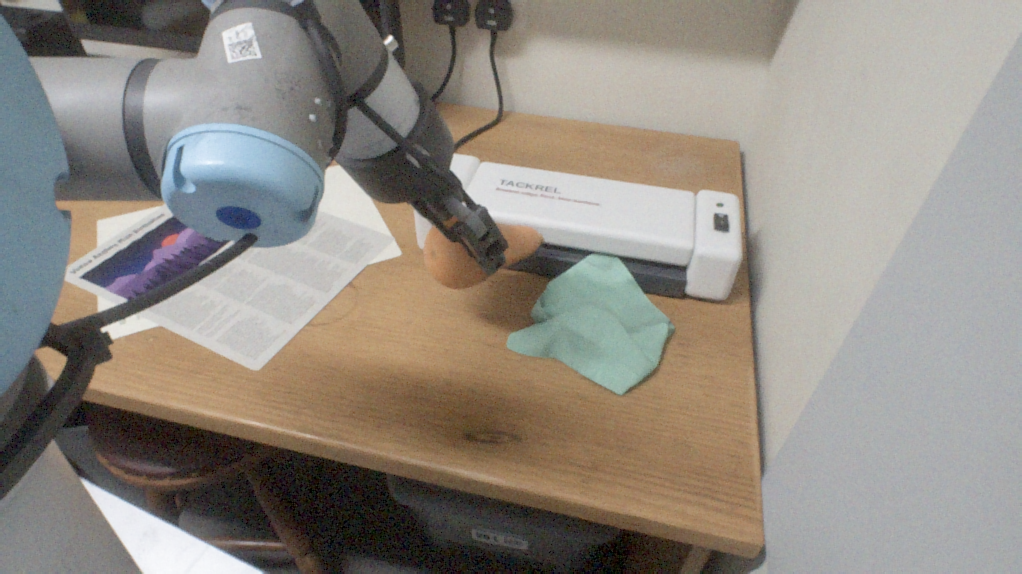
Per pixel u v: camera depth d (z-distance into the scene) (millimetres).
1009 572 85
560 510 468
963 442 102
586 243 599
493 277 634
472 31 855
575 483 463
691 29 785
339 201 728
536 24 827
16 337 90
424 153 370
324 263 643
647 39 806
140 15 810
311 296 606
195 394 518
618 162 806
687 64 815
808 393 431
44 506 117
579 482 464
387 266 644
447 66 900
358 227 689
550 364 549
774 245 601
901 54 372
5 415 101
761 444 524
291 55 262
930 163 311
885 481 125
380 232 684
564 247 625
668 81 837
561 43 837
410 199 408
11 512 107
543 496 460
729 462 479
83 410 1206
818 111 530
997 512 90
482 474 468
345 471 1281
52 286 98
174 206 246
